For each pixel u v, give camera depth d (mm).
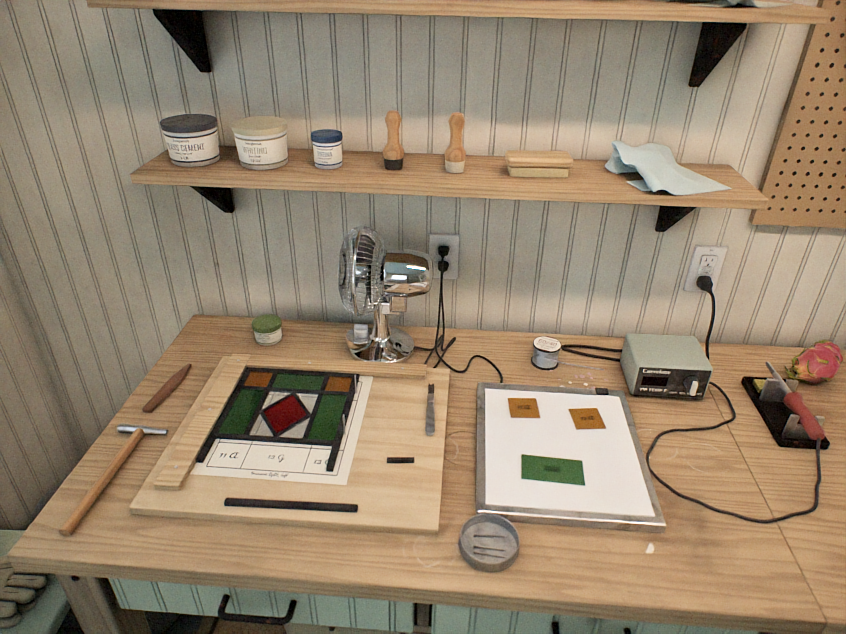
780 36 1115
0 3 1193
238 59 1212
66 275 1515
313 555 926
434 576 899
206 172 1156
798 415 1140
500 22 1139
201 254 1452
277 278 1470
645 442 1146
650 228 1328
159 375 1301
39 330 1613
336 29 1168
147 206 1397
